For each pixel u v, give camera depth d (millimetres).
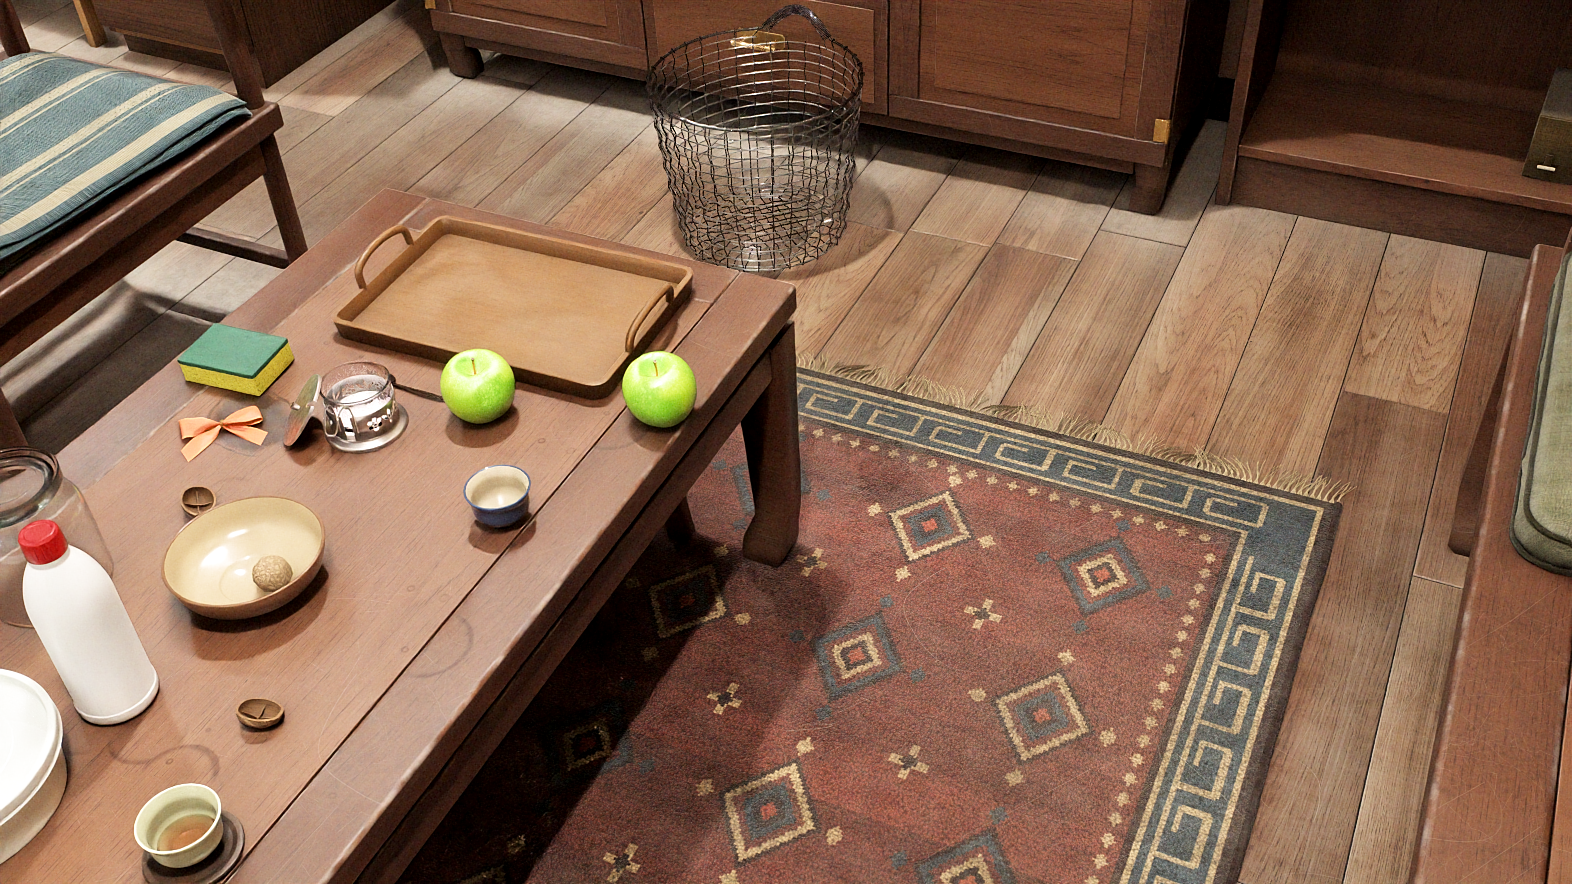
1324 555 2029
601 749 1836
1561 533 1393
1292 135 2625
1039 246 2617
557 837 1744
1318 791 1755
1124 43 2475
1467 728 1283
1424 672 1880
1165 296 2493
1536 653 1341
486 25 3026
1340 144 2596
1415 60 2680
